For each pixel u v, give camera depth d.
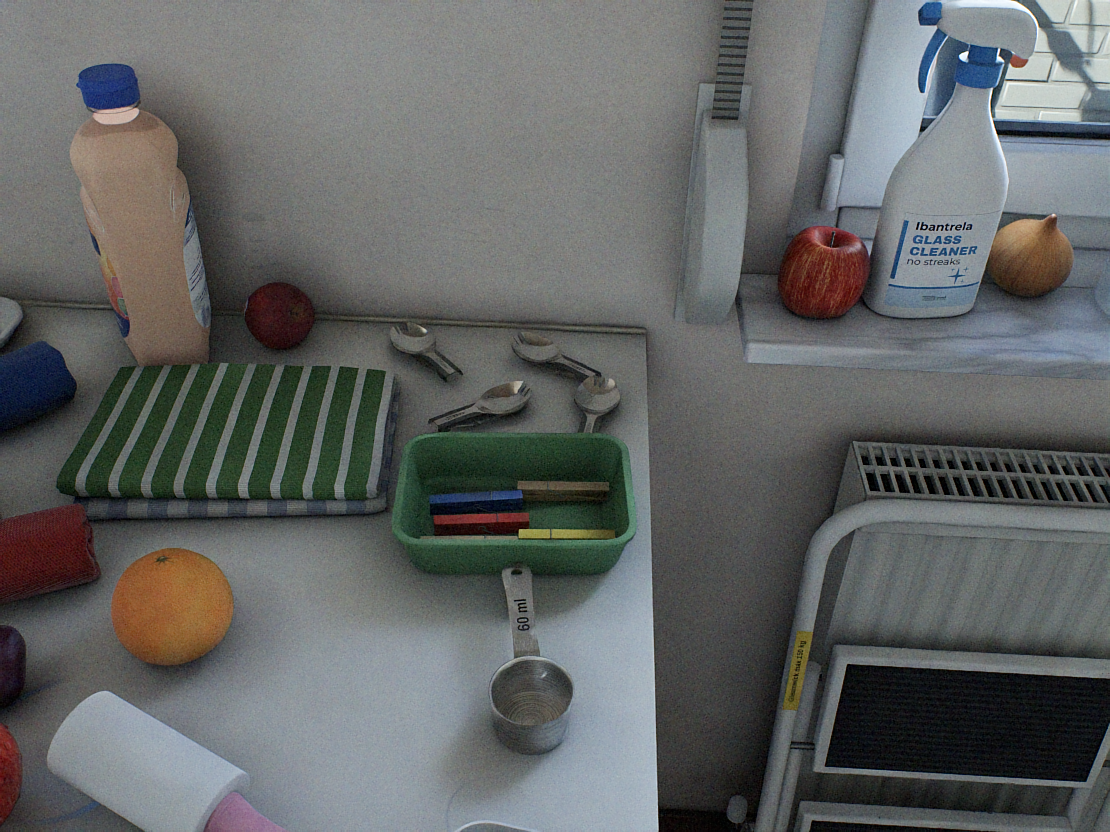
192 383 0.902
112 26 0.885
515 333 1.032
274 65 0.897
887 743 1.134
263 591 0.761
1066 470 1.051
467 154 0.937
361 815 0.624
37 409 0.895
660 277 1.002
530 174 0.945
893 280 0.909
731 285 0.865
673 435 1.118
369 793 0.635
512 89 0.899
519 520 0.800
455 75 0.894
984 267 0.914
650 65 0.880
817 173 1.004
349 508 0.816
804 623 1.058
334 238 0.996
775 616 1.281
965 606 1.086
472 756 0.656
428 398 0.946
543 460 0.845
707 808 1.539
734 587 1.254
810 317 0.922
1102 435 1.087
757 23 0.854
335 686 0.696
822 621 1.153
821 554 1.013
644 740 0.668
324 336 1.022
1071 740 1.118
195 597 0.672
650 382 1.078
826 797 1.308
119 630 0.673
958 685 1.088
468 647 0.724
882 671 1.085
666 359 1.060
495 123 0.918
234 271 1.025
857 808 1.212
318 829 0.616
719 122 0.873
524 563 0.762
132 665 0.707
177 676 0.700
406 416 0.925
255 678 0.700
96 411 0.873
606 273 1.003
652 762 0.655
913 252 0.889
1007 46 0.801
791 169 0.929
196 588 0.674
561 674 0.672
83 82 0.823
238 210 0.984
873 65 0.915
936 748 1.135
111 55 0.900
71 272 1.036
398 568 0.781
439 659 0.716
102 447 0.831
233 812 0.582
